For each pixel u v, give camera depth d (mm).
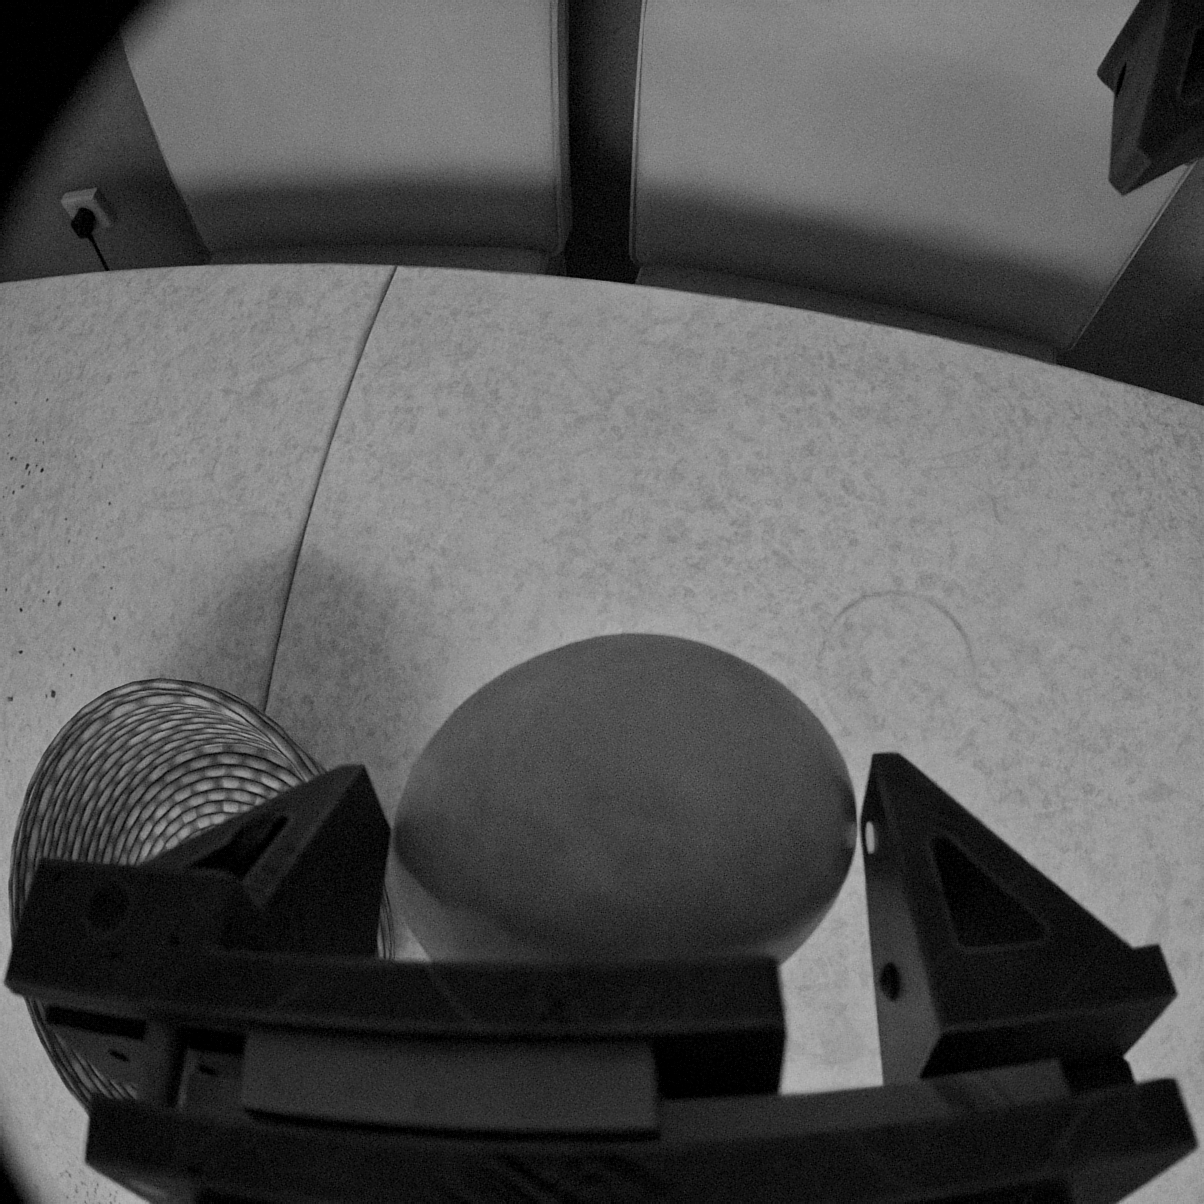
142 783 381
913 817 125
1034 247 784
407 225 751
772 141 681
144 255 924
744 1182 63
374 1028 65
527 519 473
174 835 383
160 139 551
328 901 96
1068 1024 107
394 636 444
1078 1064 120
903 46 578
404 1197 55
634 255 836
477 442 473
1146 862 519
